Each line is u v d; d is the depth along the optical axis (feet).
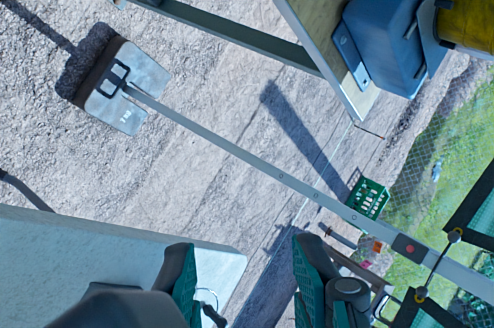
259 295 10.340
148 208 5.841
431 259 2.827
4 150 3.951
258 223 8.594
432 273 2.786
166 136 5.492
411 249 2.863
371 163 12.475
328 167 10.106
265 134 7.308
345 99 2.671
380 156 12.820
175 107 5.388
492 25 2.000
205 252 2.536
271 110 7.120
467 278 2.712
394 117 12.222
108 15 4.149
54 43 3.868
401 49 2.122
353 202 12.438
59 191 4.613
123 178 5.244
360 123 10.428
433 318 2.752
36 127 4.091
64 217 1.755
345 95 2.585
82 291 1.881
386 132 12.263
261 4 5.768
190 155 6.027
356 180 12.109
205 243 2.665
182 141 5.769
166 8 3.717
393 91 2.649
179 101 5.395
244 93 6.349
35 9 3.619
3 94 3.725
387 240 2.982
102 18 4.115
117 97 4.392
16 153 4.053
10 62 3.653
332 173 10.471
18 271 1.575
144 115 4.776
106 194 5.147
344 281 0.525
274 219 9.088
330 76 2.382
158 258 2.204
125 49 4.214
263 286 10.281
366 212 11.915
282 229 9.646
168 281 0.554
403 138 13.872
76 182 4.732
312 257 0.592
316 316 0.540
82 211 4.979
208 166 6.465
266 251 9.506
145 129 5.166
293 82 7.259
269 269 10.099
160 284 0.553
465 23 2.070
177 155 5.817
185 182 6.210
